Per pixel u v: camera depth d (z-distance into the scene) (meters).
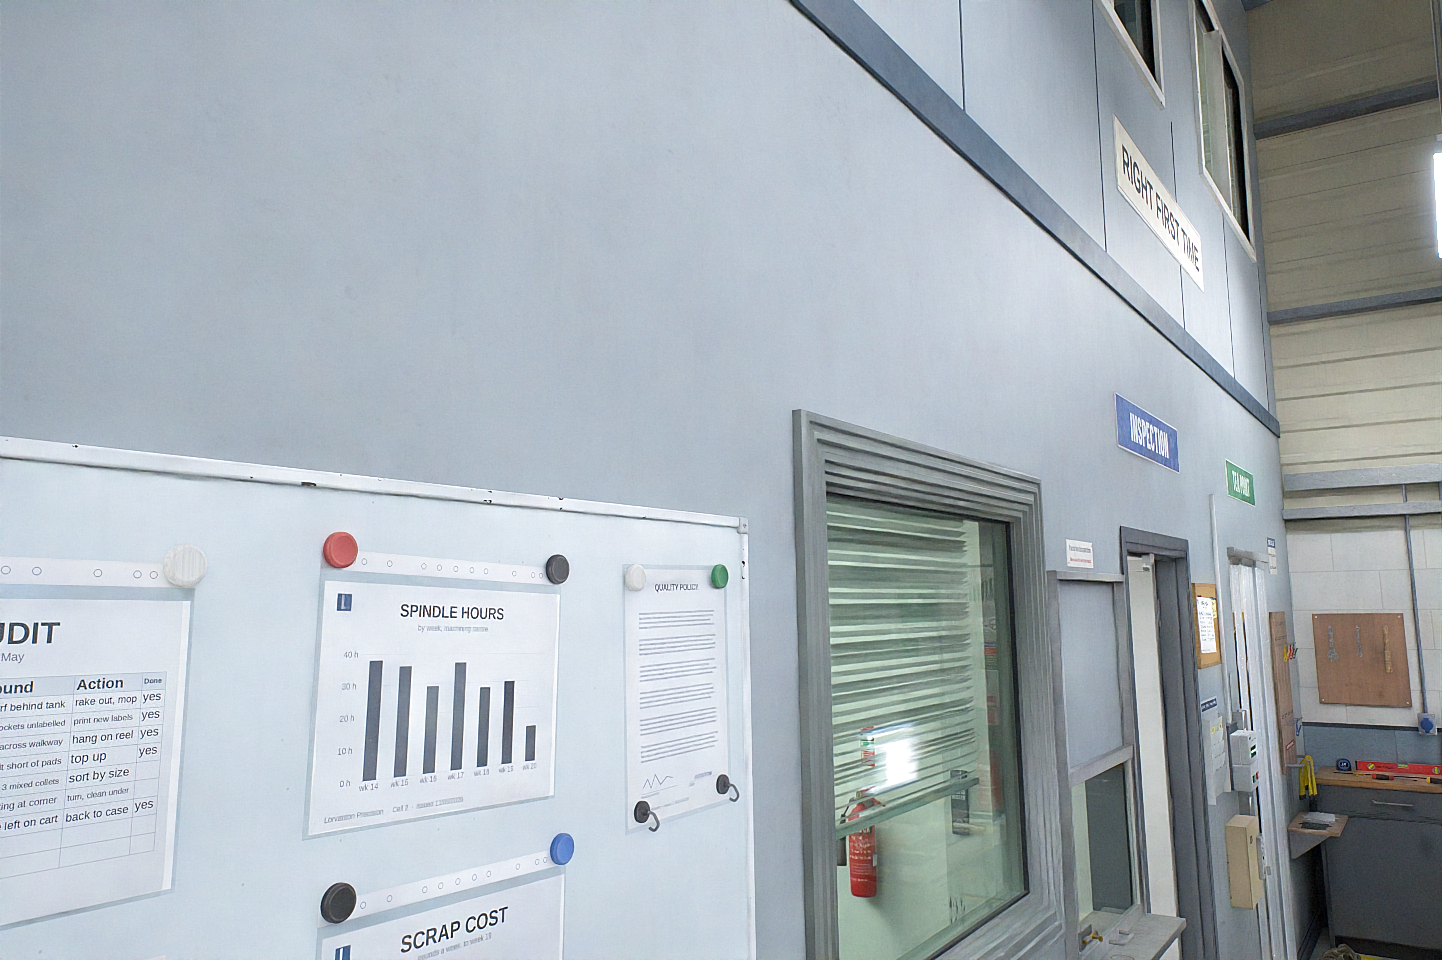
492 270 1.151
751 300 1.590
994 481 2.336
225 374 0.887
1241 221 6.316
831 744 1.646
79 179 0.805
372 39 1.043
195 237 0.876
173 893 0.808
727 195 1.558
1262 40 6.939
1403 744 6.154
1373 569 6.308
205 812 0.833
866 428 1.837
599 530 1.244
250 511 0.883
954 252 2.302
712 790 1.387
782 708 1.569
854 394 1.849
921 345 2.112
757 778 1.499
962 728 4.381
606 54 1.347
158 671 0.810
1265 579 5.705
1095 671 2.931
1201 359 4.600
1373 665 6.252
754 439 1.565
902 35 2.156
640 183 1.384
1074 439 2.948
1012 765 2.476
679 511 1.370
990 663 2.537
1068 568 2.804
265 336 0.920
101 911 0.766
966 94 2.444
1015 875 2.450
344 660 0.944
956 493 2.180
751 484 1.548
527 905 1.102
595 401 1.274
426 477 1.053
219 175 0.898
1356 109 6.504
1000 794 2.486
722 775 1.401
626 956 1.224
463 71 1.140
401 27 1.074
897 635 4.853
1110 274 3.386
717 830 1.390
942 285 2.230
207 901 0.829
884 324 1.975
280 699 0.892
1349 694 6.304
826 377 1.768
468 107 1.141
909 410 2.038
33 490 0.751
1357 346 6.482
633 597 1.285
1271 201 6.805
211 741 0.841
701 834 1.361
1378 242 6.474
